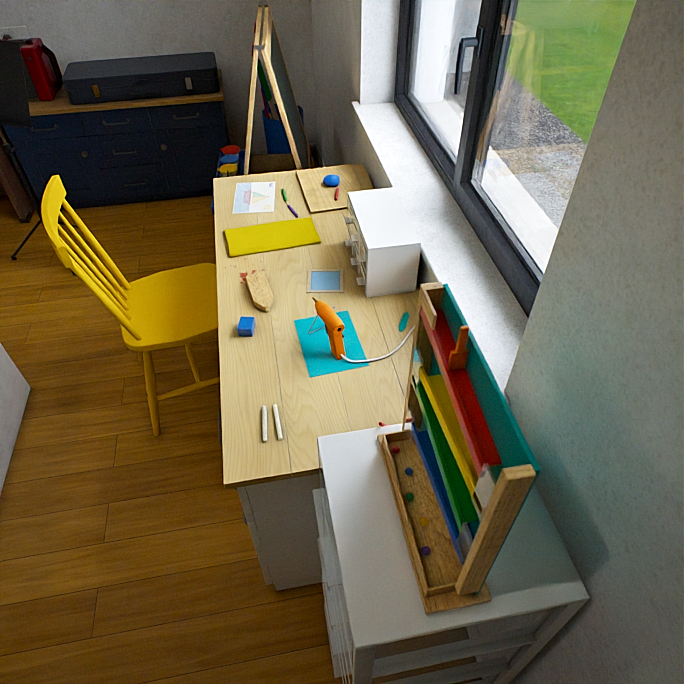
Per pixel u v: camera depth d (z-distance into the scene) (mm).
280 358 1417
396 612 849
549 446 975
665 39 584
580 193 776
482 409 703
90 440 2116
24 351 2454
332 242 1777
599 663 906
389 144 1918
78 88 2799
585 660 952
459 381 732
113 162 3099
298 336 1472
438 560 890
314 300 1421
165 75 2838
